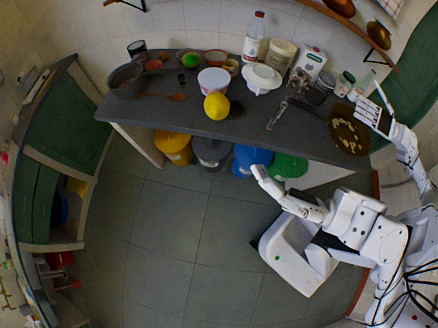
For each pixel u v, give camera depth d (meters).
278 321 0.791
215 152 0.877
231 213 1.126
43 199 0.546
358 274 0.884
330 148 0.444
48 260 0.602
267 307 0.857
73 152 0.822
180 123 0.449
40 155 0.520
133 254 0.978
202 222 1.096
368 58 0.335
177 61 0.555
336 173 0.610
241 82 0.519
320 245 0.515
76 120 0.791
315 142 0.448
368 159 0.440
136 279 0.905
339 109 0.490
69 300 0.615
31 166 0.440
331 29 0.326
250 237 1.068
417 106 0.335
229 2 0.358
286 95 0.510
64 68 0.507
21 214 0.301
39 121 0.460
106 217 1.058
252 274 0.968
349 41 0.327
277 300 0.878
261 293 0.908
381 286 0.084
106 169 1.197
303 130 0.460
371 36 0.182
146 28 0.484
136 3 0.346
